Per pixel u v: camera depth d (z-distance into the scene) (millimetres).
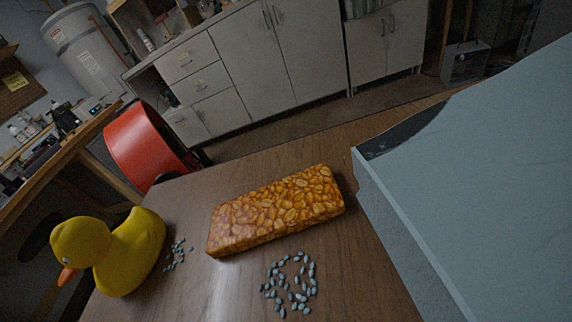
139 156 804
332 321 93
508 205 56
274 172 187
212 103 1562
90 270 1150
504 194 58
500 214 55
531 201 53
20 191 730
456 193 67
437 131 88
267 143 1562
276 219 132
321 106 1631
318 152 183
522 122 72
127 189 1327
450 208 64
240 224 141
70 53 1277
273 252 131
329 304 98
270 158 205
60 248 112
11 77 1071
